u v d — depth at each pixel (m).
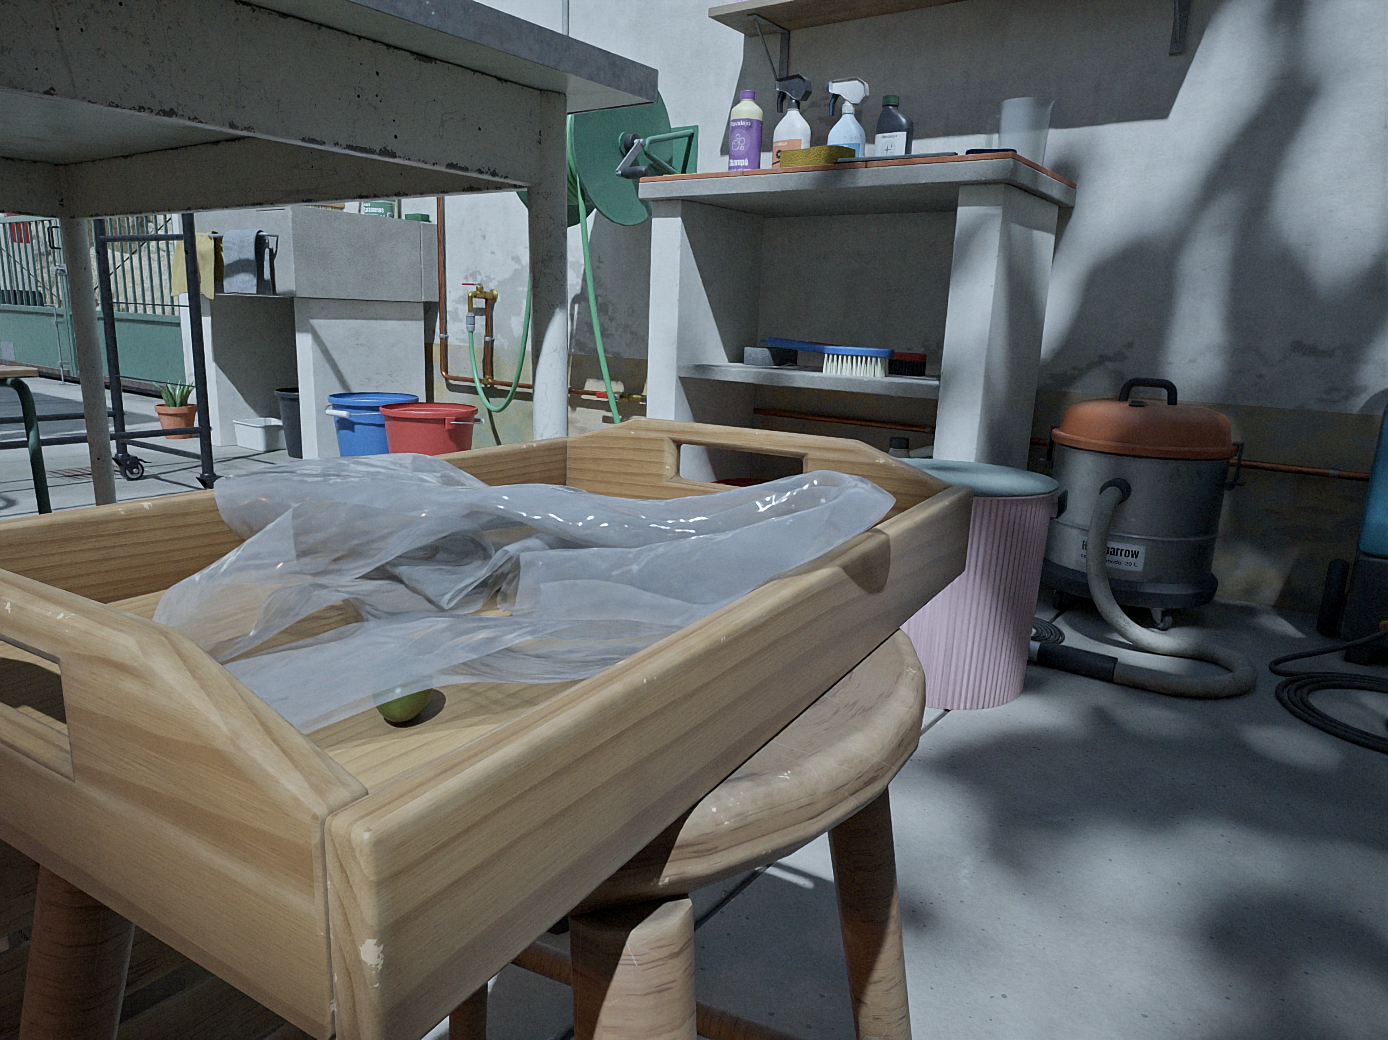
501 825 0.167
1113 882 0.961
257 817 0.153
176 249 3.205
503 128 0.661
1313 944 0.875
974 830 1.050
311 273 2.981
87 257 1.230
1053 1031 0.755
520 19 0.591
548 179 0.698
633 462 0.548
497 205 3.149
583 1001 0.235
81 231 1.218
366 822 0.142
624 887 0.230
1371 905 0.939
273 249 2.978
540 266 0.714
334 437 3.167
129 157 1.084
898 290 2.347
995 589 1.333
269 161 0.915
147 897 0.178
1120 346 2.060
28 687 0.270
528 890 0.177
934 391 1.901
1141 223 1.996
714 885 0.930
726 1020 0.542
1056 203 2.013
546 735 0.176
